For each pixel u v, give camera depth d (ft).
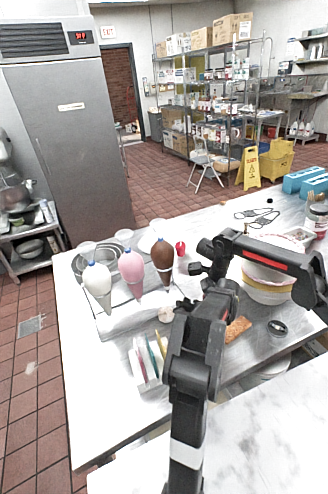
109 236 8.691
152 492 1.860
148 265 3.863
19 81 5.896
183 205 12.095
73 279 3.774
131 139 25.378
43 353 6.220
